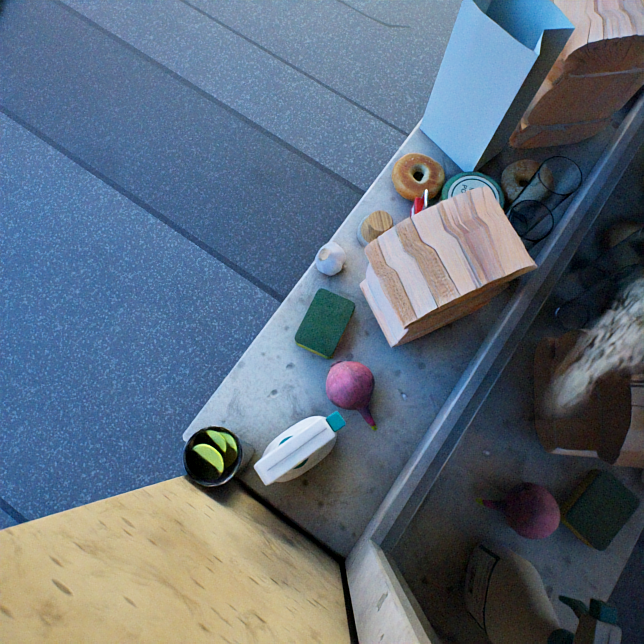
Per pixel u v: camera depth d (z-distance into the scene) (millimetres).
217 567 354
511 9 597
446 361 696
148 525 341
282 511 644
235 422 672
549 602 1350
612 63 610
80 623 203
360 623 408
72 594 217
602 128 754
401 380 689
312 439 406
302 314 712
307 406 678
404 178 738
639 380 1508
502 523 1400
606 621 1339
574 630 1333
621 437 1464
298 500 647
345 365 634
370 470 658
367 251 536
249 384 685
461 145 735
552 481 1430
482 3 571
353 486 652
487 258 500
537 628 1333
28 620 185
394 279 519
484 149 701
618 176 712
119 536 297
